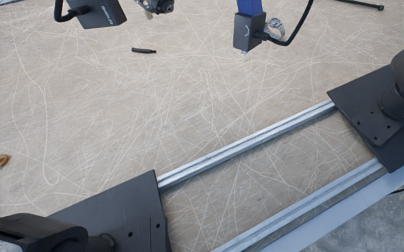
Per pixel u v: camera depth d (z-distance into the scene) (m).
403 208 1.059
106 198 0.337
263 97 0.472
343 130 0.430
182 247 0.325
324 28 0.596
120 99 0.468
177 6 0.649
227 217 0.346
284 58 0.535
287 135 0.424
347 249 0.969
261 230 0.323
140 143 0.414
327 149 0.408
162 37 0.575
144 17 0.620
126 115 0.447
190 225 0.340
